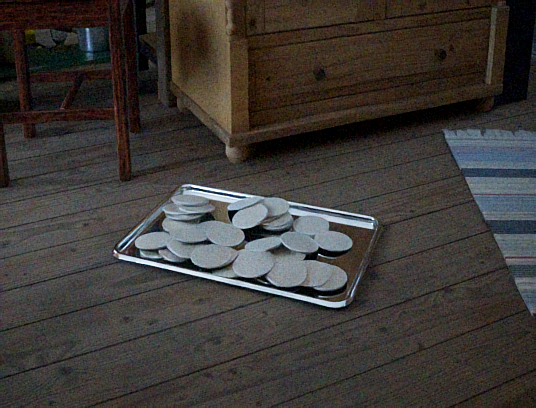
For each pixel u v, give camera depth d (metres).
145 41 2.829
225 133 2.066
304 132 2.155
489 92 2.457
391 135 2.312
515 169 2.049
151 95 2.691
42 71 2.494
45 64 2.508
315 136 2.306
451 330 1.387
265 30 2.039
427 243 1.689
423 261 1.617
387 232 1.738
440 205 1.865
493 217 1.787
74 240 1.709
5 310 1.451
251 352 1.331
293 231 1.743
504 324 1.402
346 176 2.030
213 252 1.611
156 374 1.276
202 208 1.796
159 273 1.577
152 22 3.794
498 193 1.909
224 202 1.885
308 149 2.209
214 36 2.069
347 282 1.540
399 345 1.347
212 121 2.156
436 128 2.367
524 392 1.226
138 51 2.953
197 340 1.364
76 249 1.671
